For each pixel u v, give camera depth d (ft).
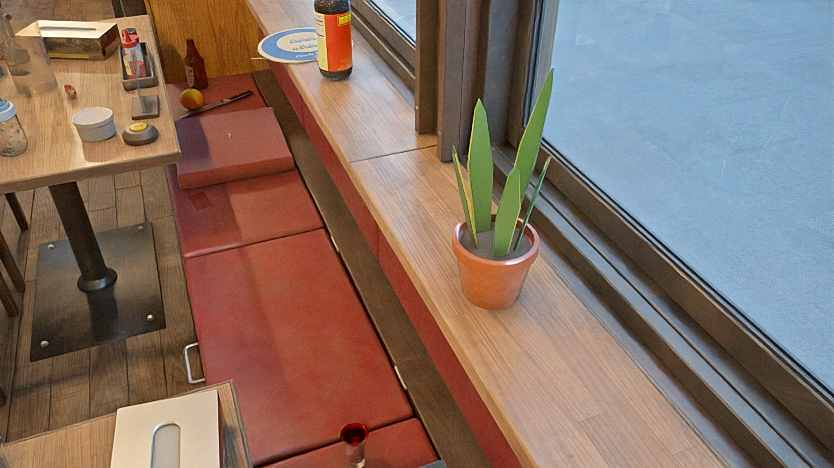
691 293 2.395
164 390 6.088
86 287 7.076
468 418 3.757
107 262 7.497
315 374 4.423
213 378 4.393
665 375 2.349
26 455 2.909
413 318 4.377
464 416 3.818
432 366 4.500
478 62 3.250
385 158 3.547
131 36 6.190
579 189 2.935
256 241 5.615
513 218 2.373
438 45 3.420
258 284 5.144
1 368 6.294
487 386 2.311
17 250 7.725
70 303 6.957
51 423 5.795
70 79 6.058
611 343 2.474
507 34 3.132
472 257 2.449
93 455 2.909
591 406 2.241
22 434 5.704
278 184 6.287
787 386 2.074
